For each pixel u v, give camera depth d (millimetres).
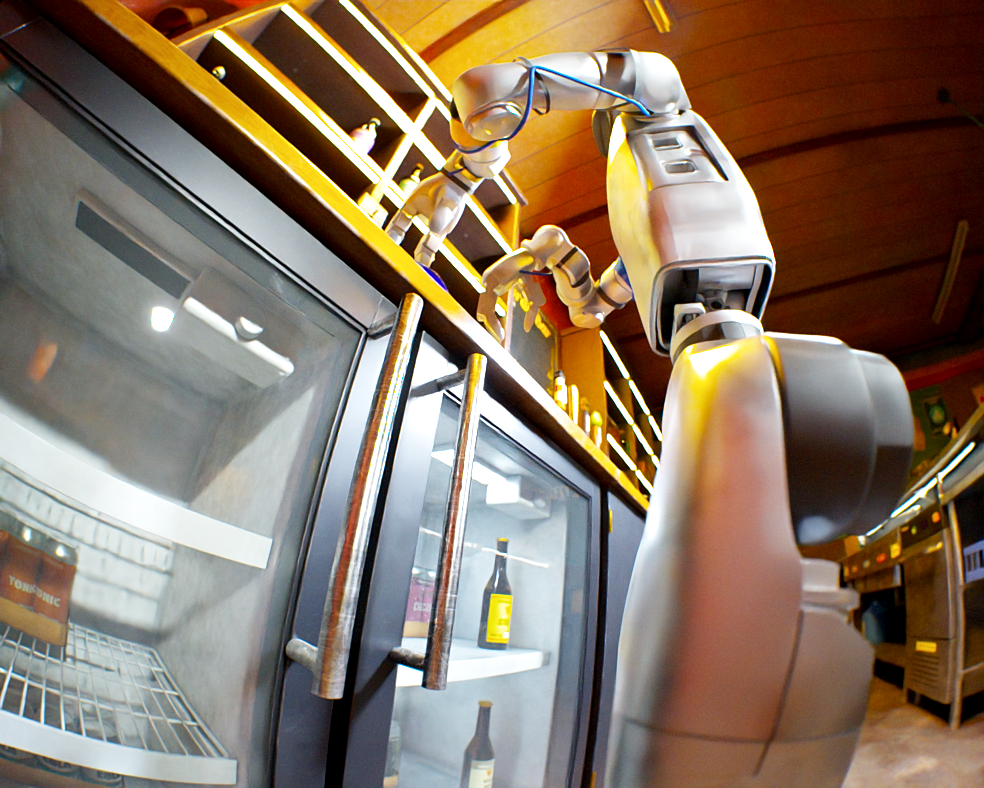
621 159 359
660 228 299
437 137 1477
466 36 1373
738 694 81
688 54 1273
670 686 93
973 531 529
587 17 1231
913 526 859
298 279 327
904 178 1292
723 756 72
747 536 102
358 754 248
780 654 81
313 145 845
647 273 318
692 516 116
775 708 73
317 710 237
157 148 212
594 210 2188
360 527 258
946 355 2142
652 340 370
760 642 85
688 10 1072
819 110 1250
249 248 291
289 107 745
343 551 247
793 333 2789
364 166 899
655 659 101
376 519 354
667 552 118
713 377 137
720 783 68
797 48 1013
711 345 244
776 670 79
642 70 300
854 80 989
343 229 348
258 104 727
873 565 1262
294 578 266
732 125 1531
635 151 348
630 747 91
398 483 376
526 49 1422
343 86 970
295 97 722
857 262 1991
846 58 909
